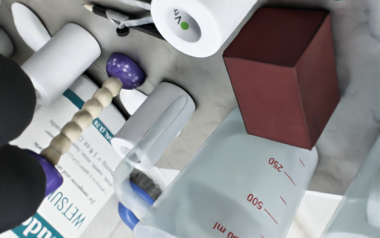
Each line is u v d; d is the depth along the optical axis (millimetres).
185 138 520
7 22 554
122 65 458
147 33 401
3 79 62
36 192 78
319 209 972
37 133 487
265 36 295
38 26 513
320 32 285
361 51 302
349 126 359
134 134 418
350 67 316
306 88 289
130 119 432
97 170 528
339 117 358
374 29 285
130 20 398
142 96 500
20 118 64
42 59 442
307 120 301
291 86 281
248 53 289
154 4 256
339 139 377
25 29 534
